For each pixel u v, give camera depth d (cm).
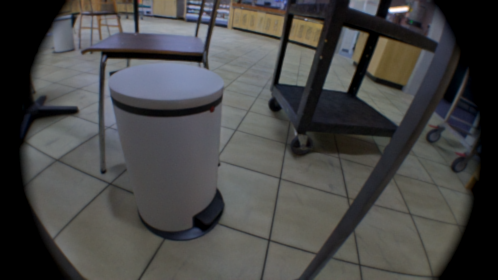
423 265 59.6
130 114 37.3
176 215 54.1
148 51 58.5
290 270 55.2
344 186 89.7
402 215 79.2
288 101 112.9
